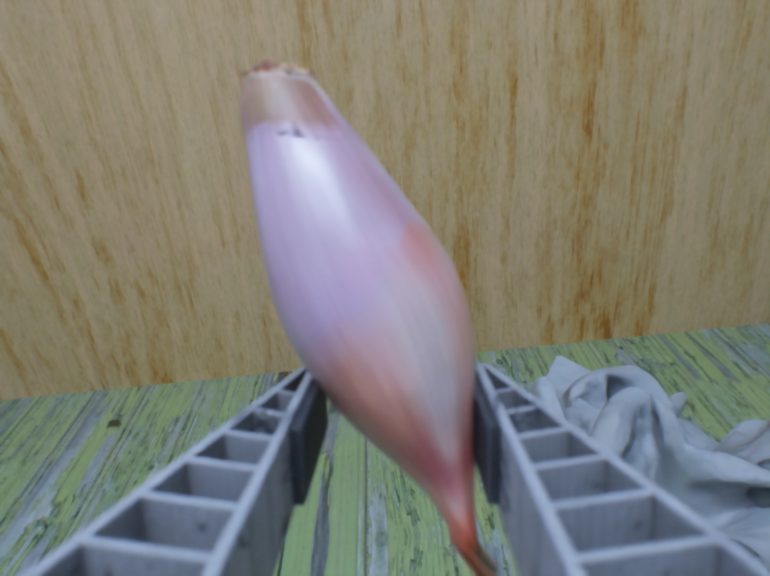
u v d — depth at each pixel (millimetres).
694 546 58
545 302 639
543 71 525
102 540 61
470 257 611
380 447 102
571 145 558
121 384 678
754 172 574
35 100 527
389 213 95
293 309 94
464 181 572
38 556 468
